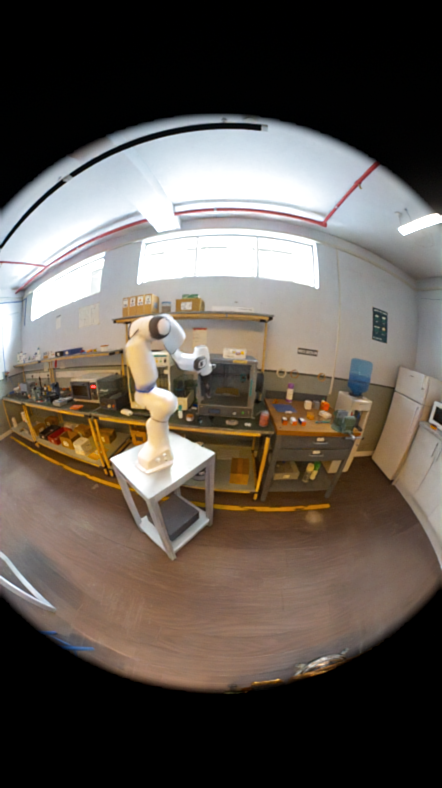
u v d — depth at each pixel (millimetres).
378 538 836
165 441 863
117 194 611
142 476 778
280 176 496
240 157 339
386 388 1711
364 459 1992
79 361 2044
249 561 951
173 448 1025
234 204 1013
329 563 804
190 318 1683
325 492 1552
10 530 517
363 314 1469
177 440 1110
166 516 1083
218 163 425
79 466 1716
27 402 1526
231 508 1455
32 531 692
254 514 1385
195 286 1622
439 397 988
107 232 1144
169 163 378
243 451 2062
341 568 723
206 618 517
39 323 1879
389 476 1464
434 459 795
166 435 862
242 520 1327
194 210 1055
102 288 1671
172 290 1654
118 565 792
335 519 1202
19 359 1955
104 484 1551
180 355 1037
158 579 766
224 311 1417
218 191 811
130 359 651
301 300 1552
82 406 1518
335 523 1162
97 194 497
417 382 1151
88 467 1739
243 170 497
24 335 1978
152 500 675
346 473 1784
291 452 1308
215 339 1802
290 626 389
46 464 1568
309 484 1505
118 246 1431
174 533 972
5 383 1761
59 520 959
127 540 1023
